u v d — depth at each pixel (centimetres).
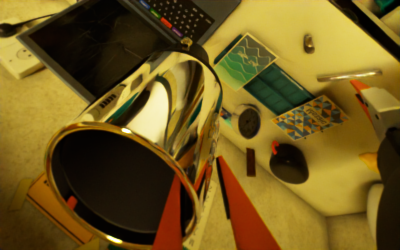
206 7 42.5
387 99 22.2
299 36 39.6
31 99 40.5
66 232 30.5
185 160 8.8
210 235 41.6
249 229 7.8
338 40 37.1
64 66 35.9
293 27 39.3
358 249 49.0
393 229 9.8
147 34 46.7
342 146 46.9
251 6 40.7
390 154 16.4
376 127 23.8
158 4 47.0
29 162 33.9
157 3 47.0
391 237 9.7
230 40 46.0
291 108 47.2
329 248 54.2
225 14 41.6
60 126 40.3
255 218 8.2
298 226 54.0
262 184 57.4
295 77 43.7
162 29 48.9
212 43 48.2
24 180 31.8
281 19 39.5
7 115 36.5
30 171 33.2
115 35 43.2
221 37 46.5
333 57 38.8
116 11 46.3
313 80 42.4
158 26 49.0
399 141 16.5
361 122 42.4
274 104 48.3
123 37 43.8
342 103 42.2
